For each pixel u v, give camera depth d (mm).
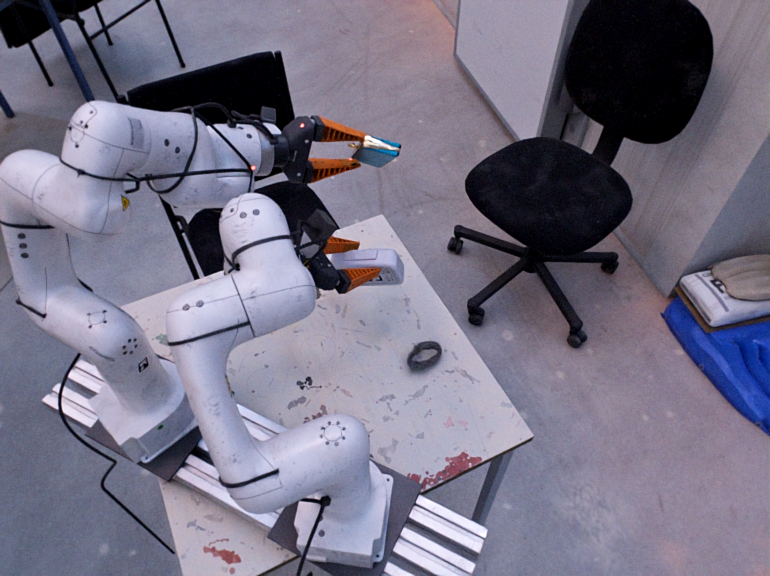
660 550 1608
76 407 1051
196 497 986
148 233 2338
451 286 2162
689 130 1806
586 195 1765
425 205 2418
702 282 1927
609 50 1678
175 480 1004
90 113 667
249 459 669
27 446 1806
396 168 2558
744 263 1934
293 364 1138
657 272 2118
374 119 2767
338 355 1149
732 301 1865
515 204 1752
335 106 2831
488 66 2654
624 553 1603
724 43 1609
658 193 2009
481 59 2703
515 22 2336
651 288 2147
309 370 1130
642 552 1605
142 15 3359
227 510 972
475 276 2189
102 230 702
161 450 982
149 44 3176
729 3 1564
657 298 2119
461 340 1167
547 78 2218
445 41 3169
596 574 1573
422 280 1260
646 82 1640
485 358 1976
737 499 1689
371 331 1182
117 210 707
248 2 3441
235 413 676
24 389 1924
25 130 2728
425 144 2653
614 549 1610
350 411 1077
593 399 1881
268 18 3331
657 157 1969
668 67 1580
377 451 1030
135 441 935
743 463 1752
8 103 2750
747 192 1736
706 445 1786
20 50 3145
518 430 1051
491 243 2141
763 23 1487
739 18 1547
